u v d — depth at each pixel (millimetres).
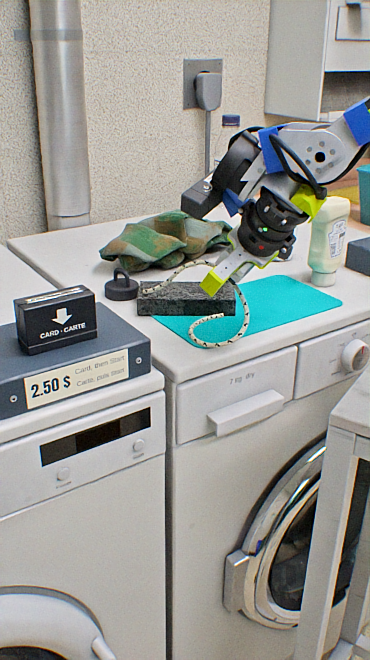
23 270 1093
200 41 1437
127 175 1465
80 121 1241
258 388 874
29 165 1320
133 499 821
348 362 948
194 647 1052
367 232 1387
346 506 750
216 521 945
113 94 1367
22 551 744
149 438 788
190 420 819
